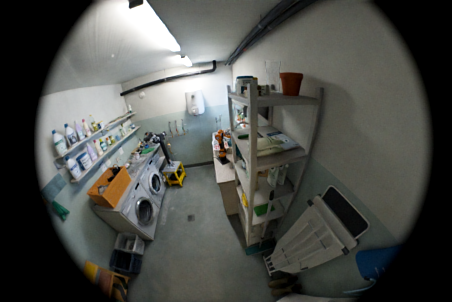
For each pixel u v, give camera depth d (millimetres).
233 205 1570
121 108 1747
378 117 219
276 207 1023
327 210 460
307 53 458
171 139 2530
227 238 1399
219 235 1444
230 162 1621
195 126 2532
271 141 597
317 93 459
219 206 1926
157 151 2406
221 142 1517
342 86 339
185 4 346
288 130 823
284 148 676
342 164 406
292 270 596
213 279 865
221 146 1527
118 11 185
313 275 471
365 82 234
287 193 768
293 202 848
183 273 895
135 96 1889
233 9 462
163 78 1834
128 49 608
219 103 2422
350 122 344
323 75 417
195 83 2121
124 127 1846
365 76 226
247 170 920
